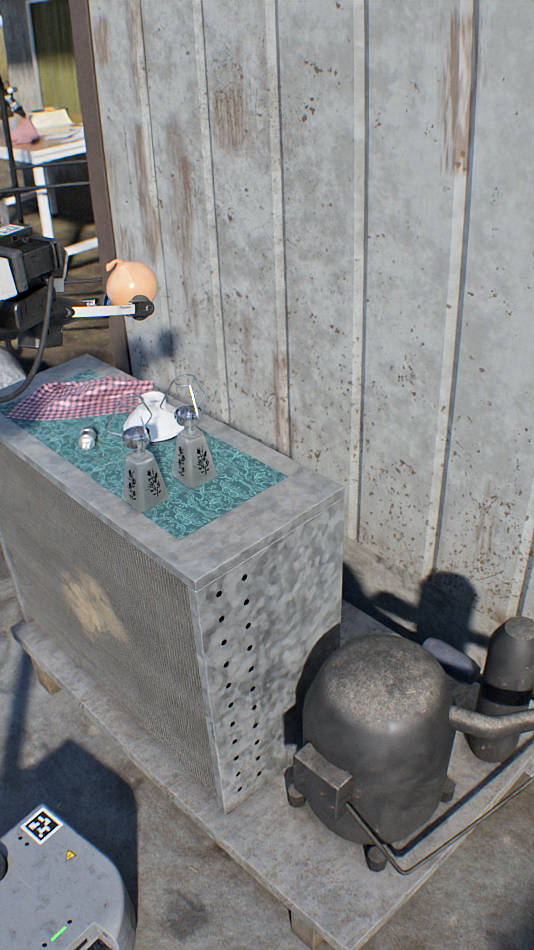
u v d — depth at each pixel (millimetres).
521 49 1094
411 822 1259
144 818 1544
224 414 2135
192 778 1470
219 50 1562
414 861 1293
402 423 1647
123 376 1589
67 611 1592
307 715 1244
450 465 1594
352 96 1374
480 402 1468
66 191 5527
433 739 1164
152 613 1259
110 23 1779
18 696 1832
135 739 1554
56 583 1571
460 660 1454
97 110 1967
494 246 1299
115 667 1522
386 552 1863
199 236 1886
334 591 1342
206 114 1691
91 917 1203
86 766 1658
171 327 2144
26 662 1927
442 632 1834
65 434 1408
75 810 1561
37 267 845
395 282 1499
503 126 1182
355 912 1218
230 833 1364
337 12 1308
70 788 1608
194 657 1206
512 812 1504
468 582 1694
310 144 1501
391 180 1398
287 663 1327
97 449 1359
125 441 1155
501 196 1245
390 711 1144
